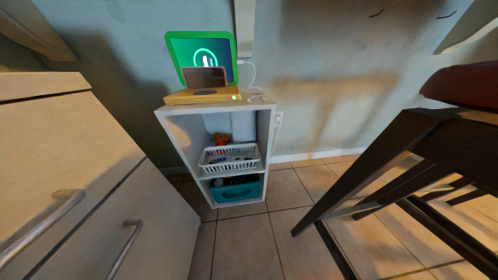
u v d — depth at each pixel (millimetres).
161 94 534
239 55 457
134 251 225
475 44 586
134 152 246
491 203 651
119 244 201
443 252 487
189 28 414
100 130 190
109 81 478
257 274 446
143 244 246
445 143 125
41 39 345
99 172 183
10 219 111
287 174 859
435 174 319
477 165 110
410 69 623
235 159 518
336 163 945
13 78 119
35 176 126
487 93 94
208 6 388
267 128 380
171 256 327
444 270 445
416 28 508
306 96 639
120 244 202
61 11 354
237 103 320
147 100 542
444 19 501
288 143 852
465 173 116
